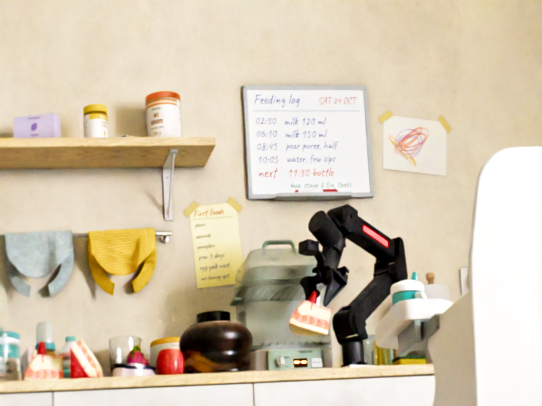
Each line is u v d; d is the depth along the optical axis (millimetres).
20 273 4418
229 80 4676
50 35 4584
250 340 4119
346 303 4610
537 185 2660
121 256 4424
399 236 4690
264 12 4746
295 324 4059
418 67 4819
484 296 2630
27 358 4113
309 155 4670
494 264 2637
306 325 4061
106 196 4519
